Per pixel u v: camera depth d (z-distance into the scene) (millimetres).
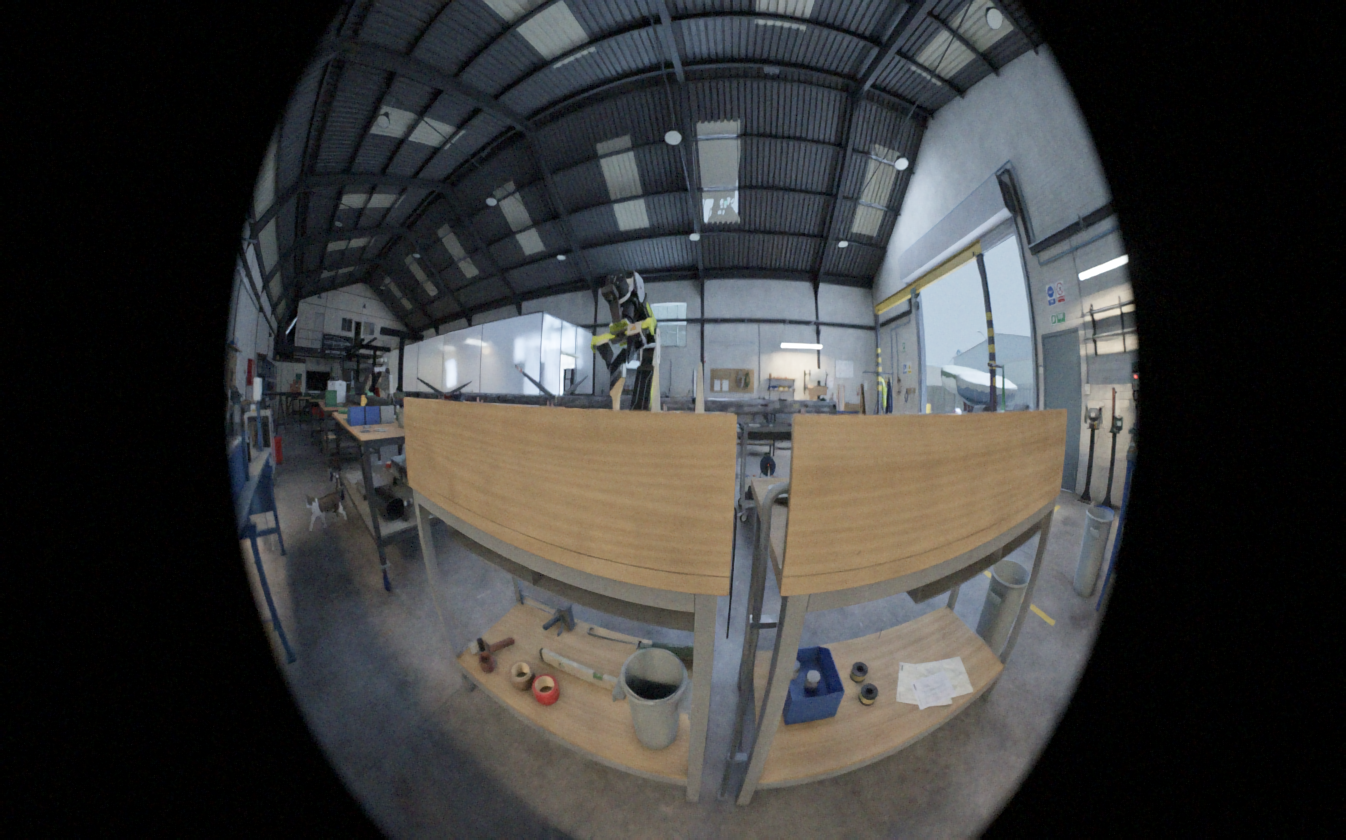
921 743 320
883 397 5777
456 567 1426
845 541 393
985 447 325
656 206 7443
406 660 522
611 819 351
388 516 1106
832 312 8641
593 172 6544
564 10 2144
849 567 390
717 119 5233
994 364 1911
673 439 446
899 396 6762
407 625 710
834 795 339
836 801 313
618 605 562
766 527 442
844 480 396
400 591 887
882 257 7249
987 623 472
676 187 6903
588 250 8668
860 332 8443
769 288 9044
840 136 4816
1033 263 1318
